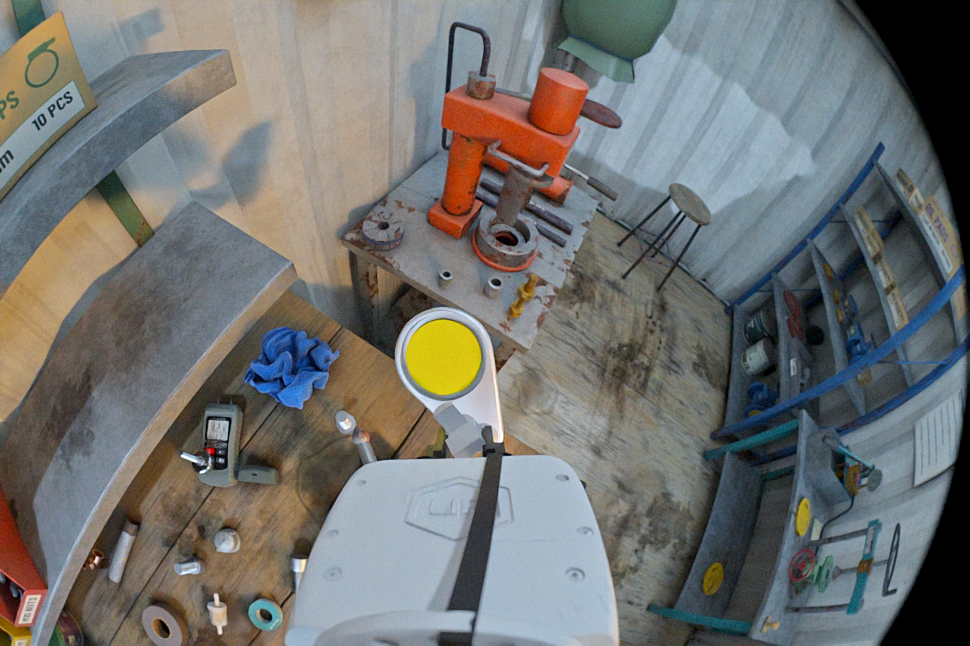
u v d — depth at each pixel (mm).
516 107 546
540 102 474
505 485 122
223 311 335
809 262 1124
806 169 831
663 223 1859
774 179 1046
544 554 81
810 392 789
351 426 529
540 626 53
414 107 815
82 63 154
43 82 77
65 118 111
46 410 262
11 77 50
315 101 543
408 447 539
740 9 504
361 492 129
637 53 892
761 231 1338
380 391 577
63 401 271
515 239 859
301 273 805
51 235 255
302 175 606
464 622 53
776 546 804
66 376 285
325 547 96
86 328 315
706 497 1303
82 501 228
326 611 69
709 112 1112
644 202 1858
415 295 1434
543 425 1471
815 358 1076
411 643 53
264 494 489
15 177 96
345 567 85
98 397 280
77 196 123
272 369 534
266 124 455
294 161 564
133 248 370
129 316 326
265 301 360
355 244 836
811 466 627
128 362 302
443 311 263
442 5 558
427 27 604
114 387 288
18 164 94
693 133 1283
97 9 124
